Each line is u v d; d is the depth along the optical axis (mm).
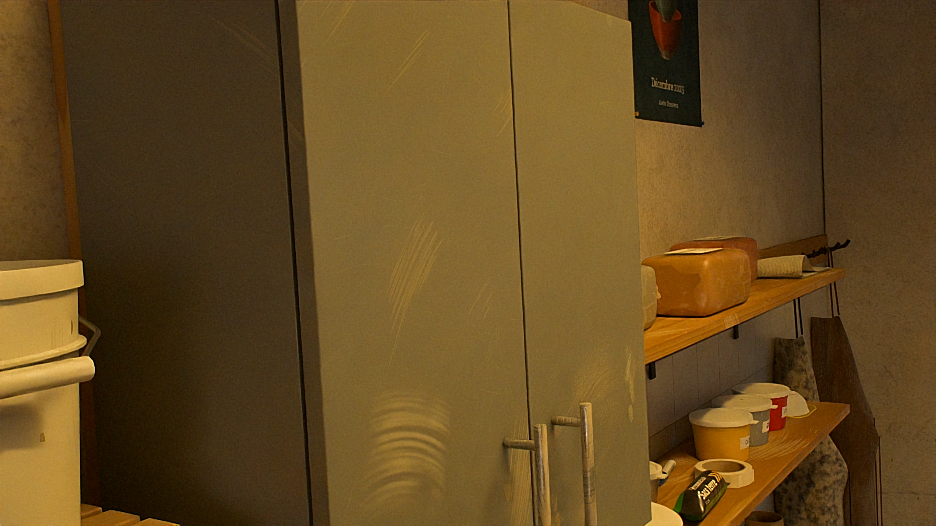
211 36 687
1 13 771
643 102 1883
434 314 772
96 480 824
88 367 540
